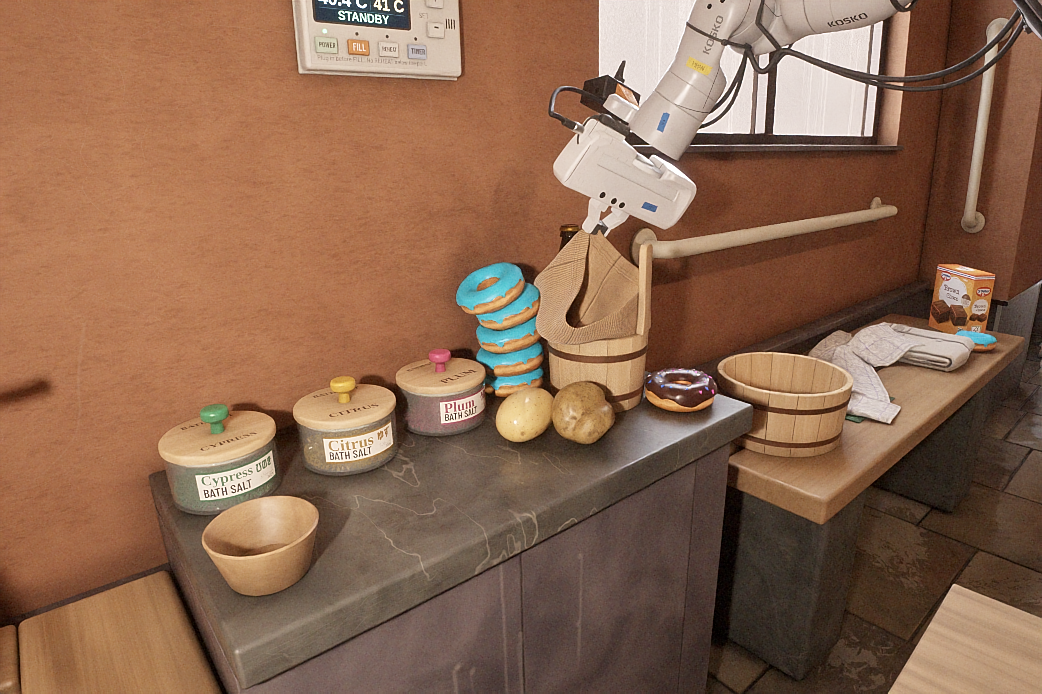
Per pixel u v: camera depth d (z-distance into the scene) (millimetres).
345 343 824
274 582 491
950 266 1675
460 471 691
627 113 763
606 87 795
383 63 753
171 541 637
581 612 729
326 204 768
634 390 840
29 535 631
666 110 707
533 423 732
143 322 664
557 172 729
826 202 1601
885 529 1588
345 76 749
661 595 838
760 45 685
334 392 742
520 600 654
